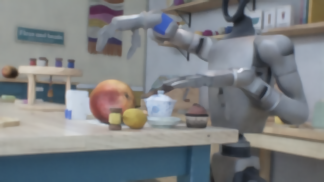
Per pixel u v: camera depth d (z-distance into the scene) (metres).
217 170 1.223
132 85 4.533
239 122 1.158
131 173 0.961
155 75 4.445
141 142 0.891
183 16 4.057
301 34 2.889
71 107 1.144
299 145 2.173
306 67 2.866
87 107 1.161
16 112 1.349
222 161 1.210
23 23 3.815
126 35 4.463
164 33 1.185
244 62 1.136
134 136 0.880
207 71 1.030
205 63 3.762
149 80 4.542
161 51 4.361
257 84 1.069
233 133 1.055
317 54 2.796
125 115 0.945
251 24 1.220
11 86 3.385
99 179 0.913
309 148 2.122
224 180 1.197
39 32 3.887
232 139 1.053
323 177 2.734
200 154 1.058
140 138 0.889
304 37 2.886
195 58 3.884
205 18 3.779
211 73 1.007
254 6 3.271
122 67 4.450
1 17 3.699
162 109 1.122
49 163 0.844
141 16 1.156
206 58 1.321
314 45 2.817
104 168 0.919
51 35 3.956
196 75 1.058
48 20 3.952
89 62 4.220
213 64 1.233
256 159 1.203
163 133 0.925
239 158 1.179
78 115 1.151
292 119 1.086
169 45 3.958
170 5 3.866
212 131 1.012
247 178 1.162
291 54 1.094
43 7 3.918
